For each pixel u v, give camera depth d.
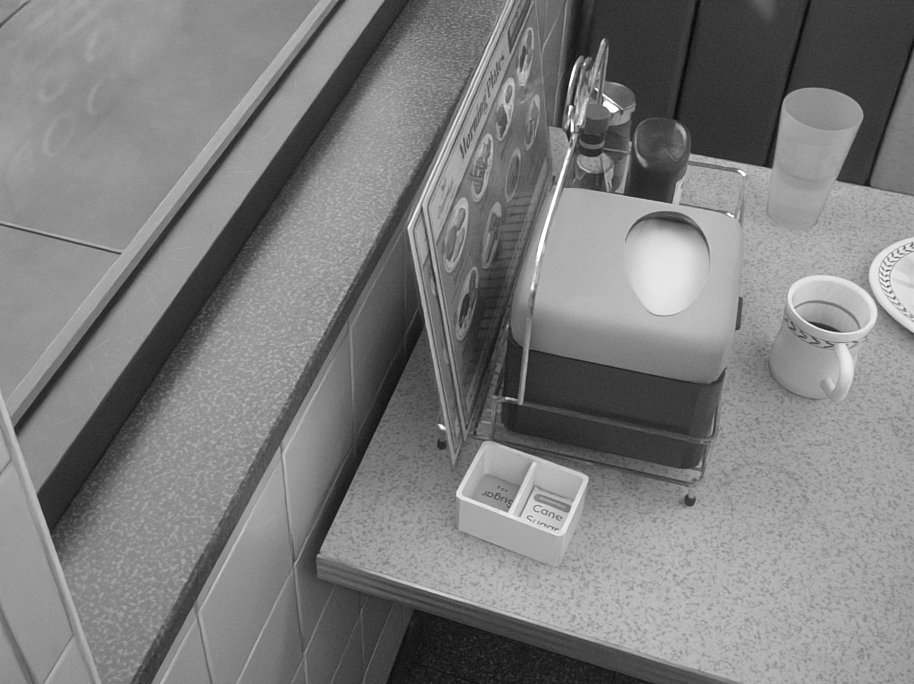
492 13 1.297
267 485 0.929
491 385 1.119
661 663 0.945
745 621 0.970
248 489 0.835
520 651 1.782
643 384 0.975
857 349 1.110
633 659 0.953
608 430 1.025
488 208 1.082
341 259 1.000
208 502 0.815
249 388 0.893
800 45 1.740
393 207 1.051
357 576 1.022
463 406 1.045
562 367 0.991
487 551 1.026
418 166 1.096
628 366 0.967
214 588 0.863
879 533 1.031
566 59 1.925
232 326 0.943
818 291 1.149
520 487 1.019
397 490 1.076
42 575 0.605
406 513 1.057
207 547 0.788
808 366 1.124
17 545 0.573
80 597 0.761
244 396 0.887
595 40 1.844
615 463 1.094
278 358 0.916
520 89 1.174
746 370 1.177
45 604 0.615
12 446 0.545
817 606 0.979
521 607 0.984
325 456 1.070
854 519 1.043
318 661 1.225
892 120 1.758
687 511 1.053
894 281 1.242
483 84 1.035
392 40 1.259
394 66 1.222
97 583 0.769
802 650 0.950
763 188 1.392
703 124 1.864
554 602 0.987
